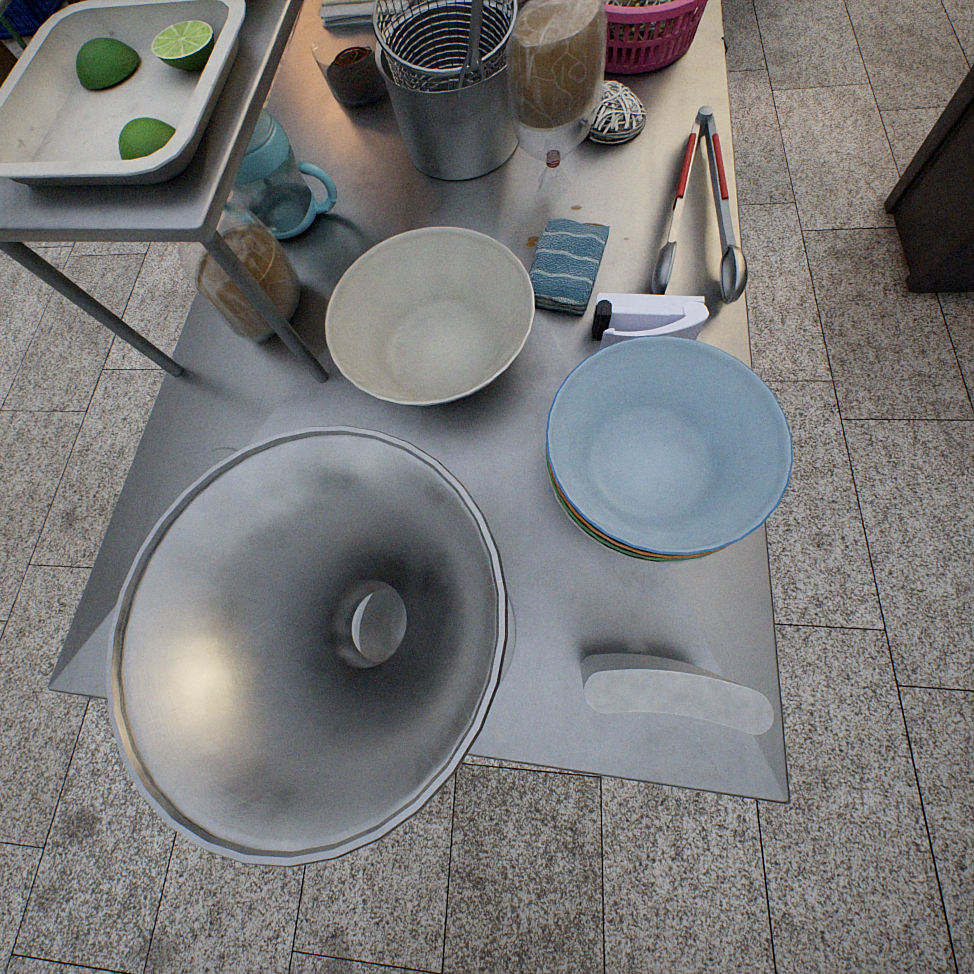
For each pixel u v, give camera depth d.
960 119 1.143
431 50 0.567
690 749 0.352
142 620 0.187
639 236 0.517
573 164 0.564
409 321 0.494
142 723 0.173
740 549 0.396
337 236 0.565
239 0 0.343
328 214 0.579
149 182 0.313
